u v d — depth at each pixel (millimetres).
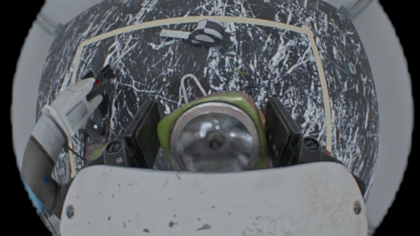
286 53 287
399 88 138
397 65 121
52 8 141
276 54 286
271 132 93
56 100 143
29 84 198
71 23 301
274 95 276
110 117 267
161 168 260
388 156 195
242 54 284
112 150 62
